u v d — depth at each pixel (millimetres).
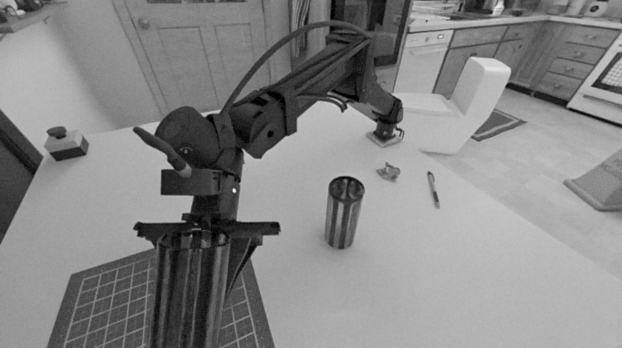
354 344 352
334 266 446
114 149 715
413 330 368
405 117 1918
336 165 683
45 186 588
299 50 1992
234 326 364
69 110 1196
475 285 425
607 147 2284
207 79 1980
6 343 342
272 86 328
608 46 2496
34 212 525
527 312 393
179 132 258
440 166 693
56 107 1089
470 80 1781
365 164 691
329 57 366
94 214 525
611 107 2579
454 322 378
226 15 1789
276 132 340
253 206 555
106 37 1544
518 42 2824
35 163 827
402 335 363
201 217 289
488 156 2114
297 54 1929
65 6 1257
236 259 270
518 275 442
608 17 2804
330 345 351
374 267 447
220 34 1842
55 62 1220
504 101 3091
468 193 608
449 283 427
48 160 666
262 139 325
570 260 469
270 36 2011
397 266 449
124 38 1588
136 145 734
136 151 710
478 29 2342
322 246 478
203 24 1752
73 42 1485
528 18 2616
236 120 328
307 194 590
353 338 358
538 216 1587
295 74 342
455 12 2708
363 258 460
